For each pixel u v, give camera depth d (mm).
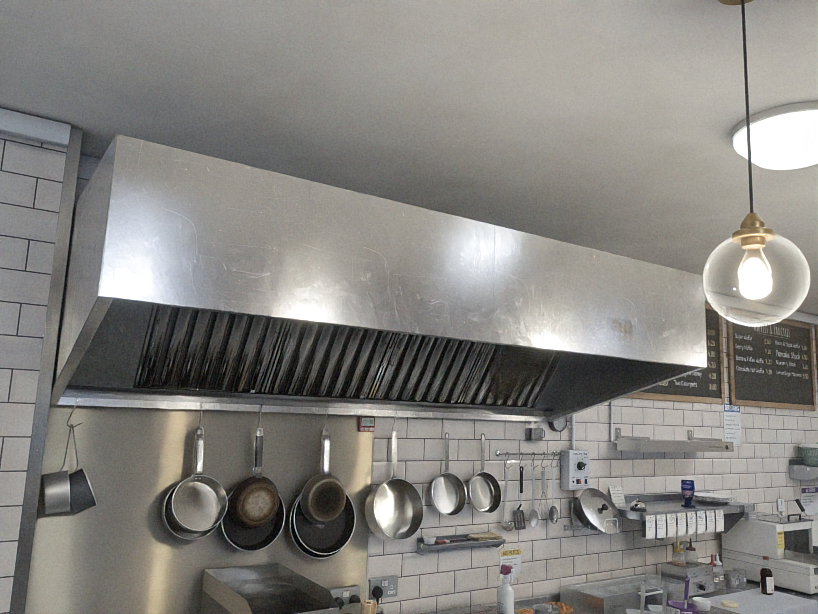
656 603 3440
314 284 1860
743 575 4013
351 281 1927
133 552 2413
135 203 1617
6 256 2076
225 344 2518
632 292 2623
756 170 2359
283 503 2673
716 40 1570
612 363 3264
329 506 2706
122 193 1603
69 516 2313
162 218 1649
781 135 1902
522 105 1936
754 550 4103
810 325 5273
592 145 2199
